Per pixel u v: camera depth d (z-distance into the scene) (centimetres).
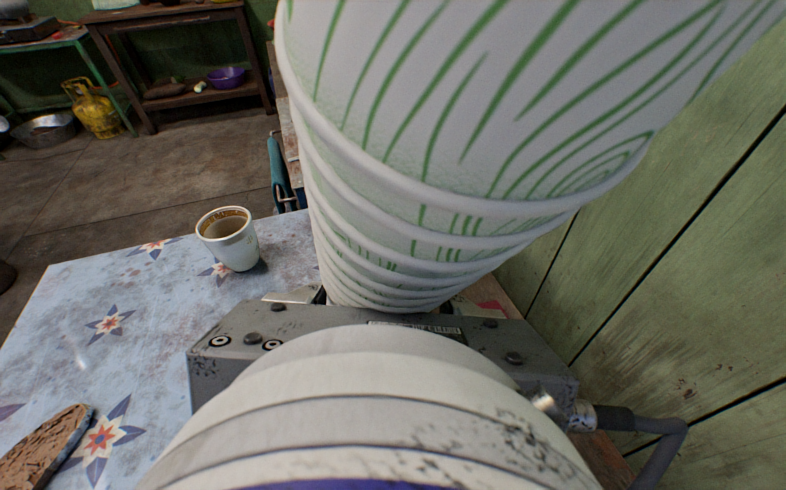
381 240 8.0
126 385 43.3
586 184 5.4
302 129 6.9
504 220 6.2
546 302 82.2
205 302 52.3
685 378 52.1
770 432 42.7
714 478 51.4
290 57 5.7
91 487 35.5
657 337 55.1
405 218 6.5
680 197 46.3
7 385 44.2
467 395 5.2
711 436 50.3
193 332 48.5
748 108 37.2
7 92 267.3
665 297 52.0
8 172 237.7
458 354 7.1
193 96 258.9
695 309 48.1
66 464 37.2
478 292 88.7
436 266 8.1
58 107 278.9
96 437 39.0
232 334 11.7
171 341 47.6
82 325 50.5
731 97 38.4
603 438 63.1
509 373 10.7
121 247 173.7
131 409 41.1
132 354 46.5
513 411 5.4
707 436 50.9
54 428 38.8
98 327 50.0
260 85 265.9
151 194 207.4
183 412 40.5
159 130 274.2
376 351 6.0
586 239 64.7
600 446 62.2
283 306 13.9
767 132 36.8
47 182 224.9
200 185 211.7
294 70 5.6
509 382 7.4
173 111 301.7
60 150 258.1
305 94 5.4
